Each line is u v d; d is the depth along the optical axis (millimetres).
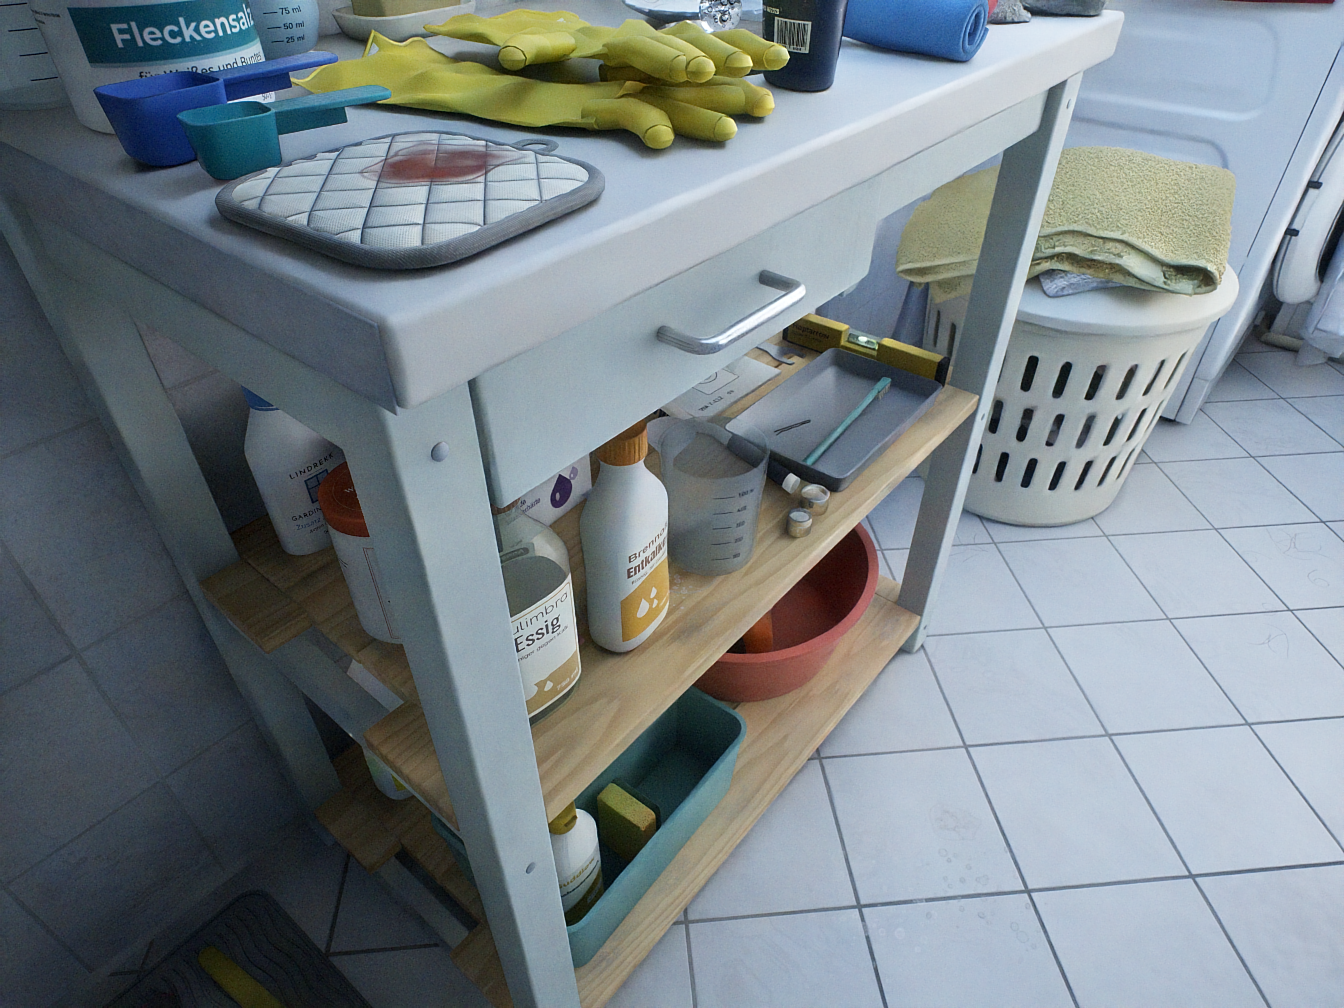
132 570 773
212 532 747
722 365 518
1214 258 1135
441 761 518
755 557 773
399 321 293
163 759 883
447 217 334
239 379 444
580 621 712
